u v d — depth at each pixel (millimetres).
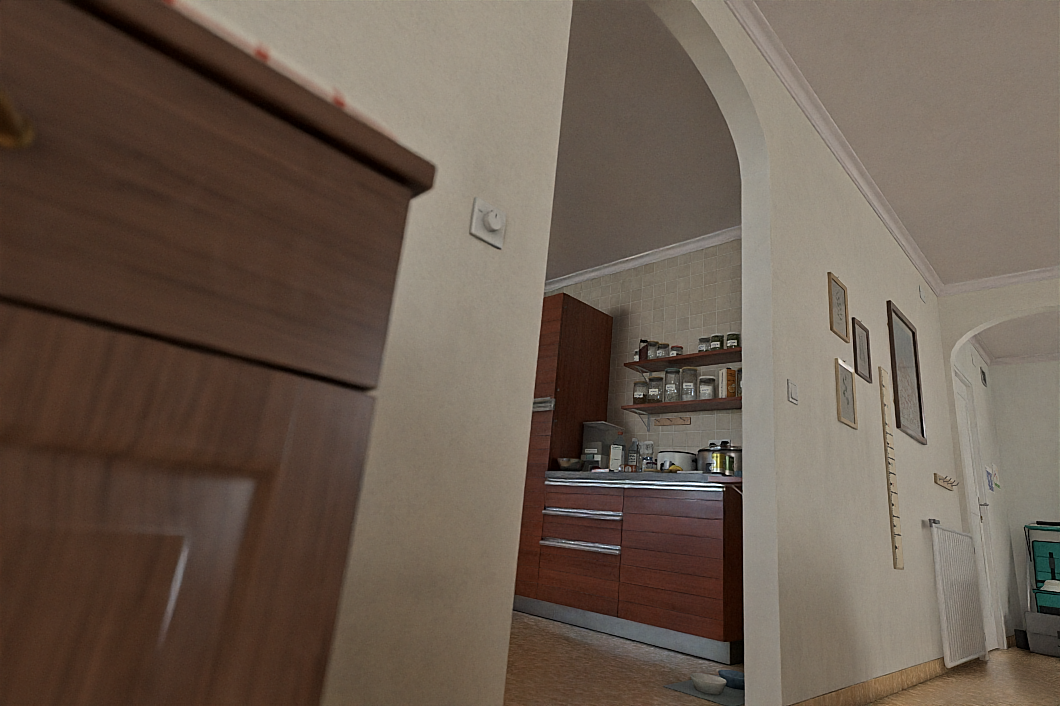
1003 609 4696
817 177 2785
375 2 1059
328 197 439
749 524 2034
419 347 1028
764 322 2196
